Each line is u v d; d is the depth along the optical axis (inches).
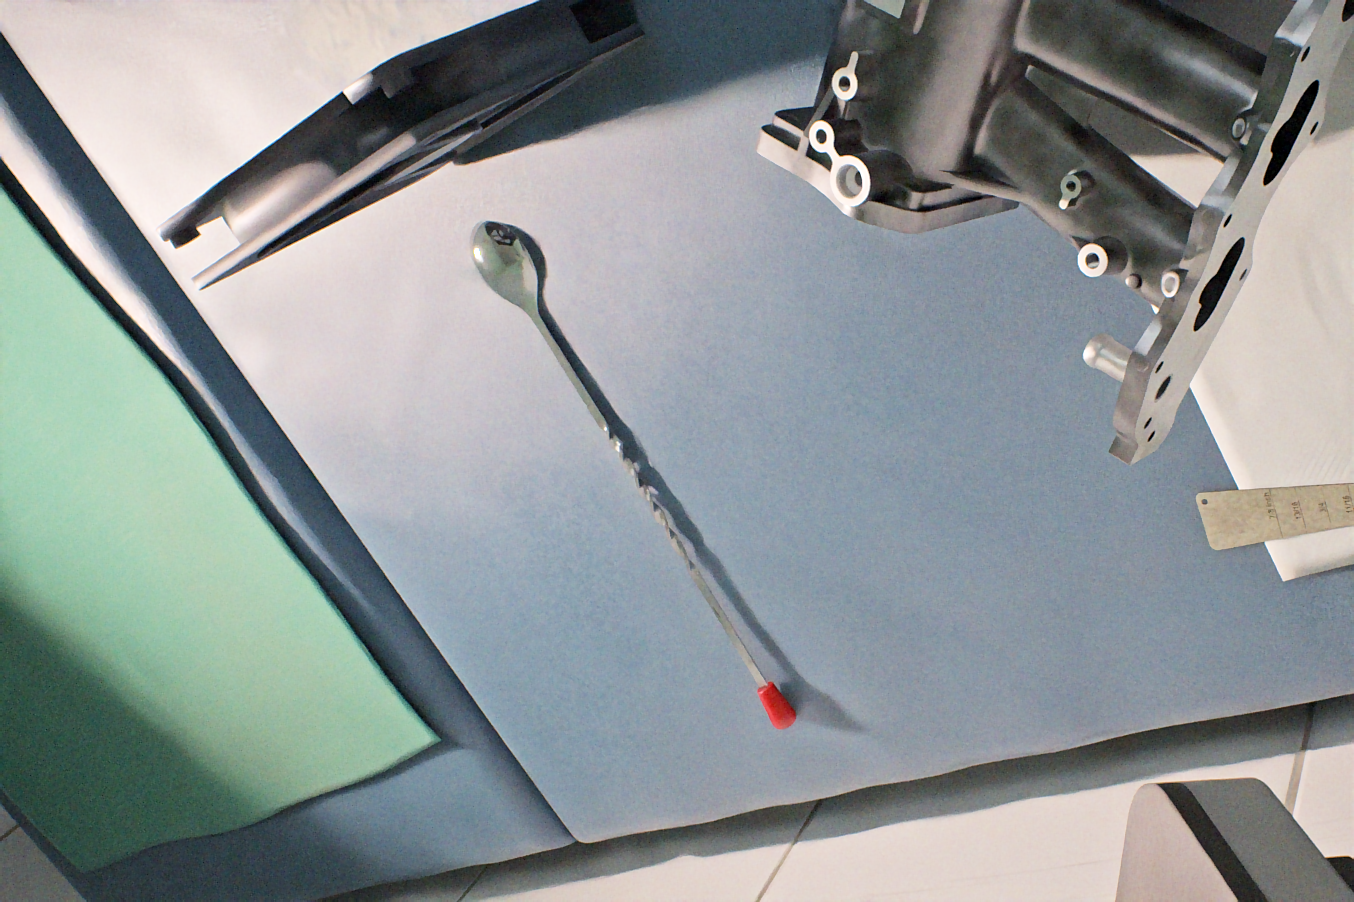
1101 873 25.46
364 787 34.92
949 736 26.91
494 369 26.39
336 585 31.43
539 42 19.31
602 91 22.50
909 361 22.88
